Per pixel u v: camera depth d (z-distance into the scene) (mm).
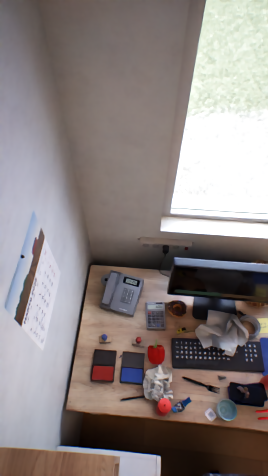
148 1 953
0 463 768
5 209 831
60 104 1241
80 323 1952
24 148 926
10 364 945
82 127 1324
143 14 979
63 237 1408
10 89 820
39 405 1262
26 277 1005
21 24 869
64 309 1527
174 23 991
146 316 1845
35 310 1112
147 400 1654
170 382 1694
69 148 1409
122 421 2274
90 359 1748
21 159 910
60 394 1591
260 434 2244
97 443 2214
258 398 1583
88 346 1780
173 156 1504
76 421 2089
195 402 1651
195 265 1545
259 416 1625
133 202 1687
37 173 1041
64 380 1652
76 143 1394
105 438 2227
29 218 998
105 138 1359
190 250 2033
